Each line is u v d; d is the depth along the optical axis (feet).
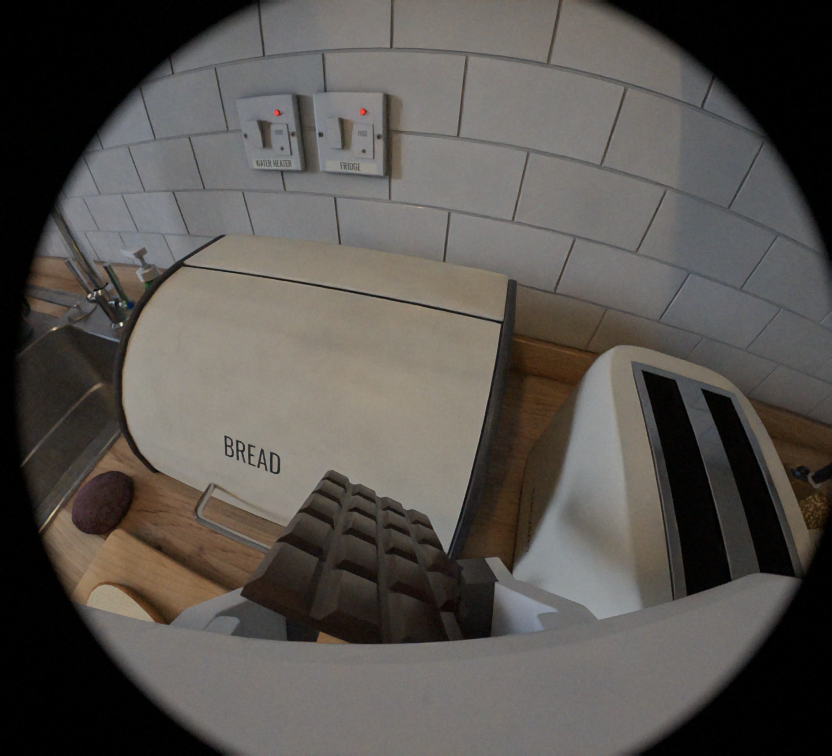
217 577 0.824
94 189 1.309
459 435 0.700
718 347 1.183
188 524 0.917
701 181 0.786
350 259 0.996
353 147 0.977
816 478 0.899
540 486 0.884
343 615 0.197
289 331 0.790
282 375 0.753
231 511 0.972
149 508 0.927
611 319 1.256
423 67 0.775
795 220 0.734
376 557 0.314
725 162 0.718
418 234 1.207
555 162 0.895
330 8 0.673
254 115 0.933
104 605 0.616
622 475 0.511
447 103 0.842
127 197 1.323
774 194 0.715
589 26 0.593
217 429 0.776
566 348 1.418
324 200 1.180
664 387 0.721
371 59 0.778
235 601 0.189
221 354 0.778
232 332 0.793
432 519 0.725
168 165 1.157
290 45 0.766
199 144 1.067
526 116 0.818
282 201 1.217
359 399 0.728
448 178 1.021
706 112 0.648
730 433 0.646
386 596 0.261
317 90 0.872
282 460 0.757
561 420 0.883
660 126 0.722
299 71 0.829
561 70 0.700
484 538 0.999
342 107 0.880
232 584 0.819
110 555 0.740
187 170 1.166
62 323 1.553
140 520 0.892
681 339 1.218
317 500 0.379
